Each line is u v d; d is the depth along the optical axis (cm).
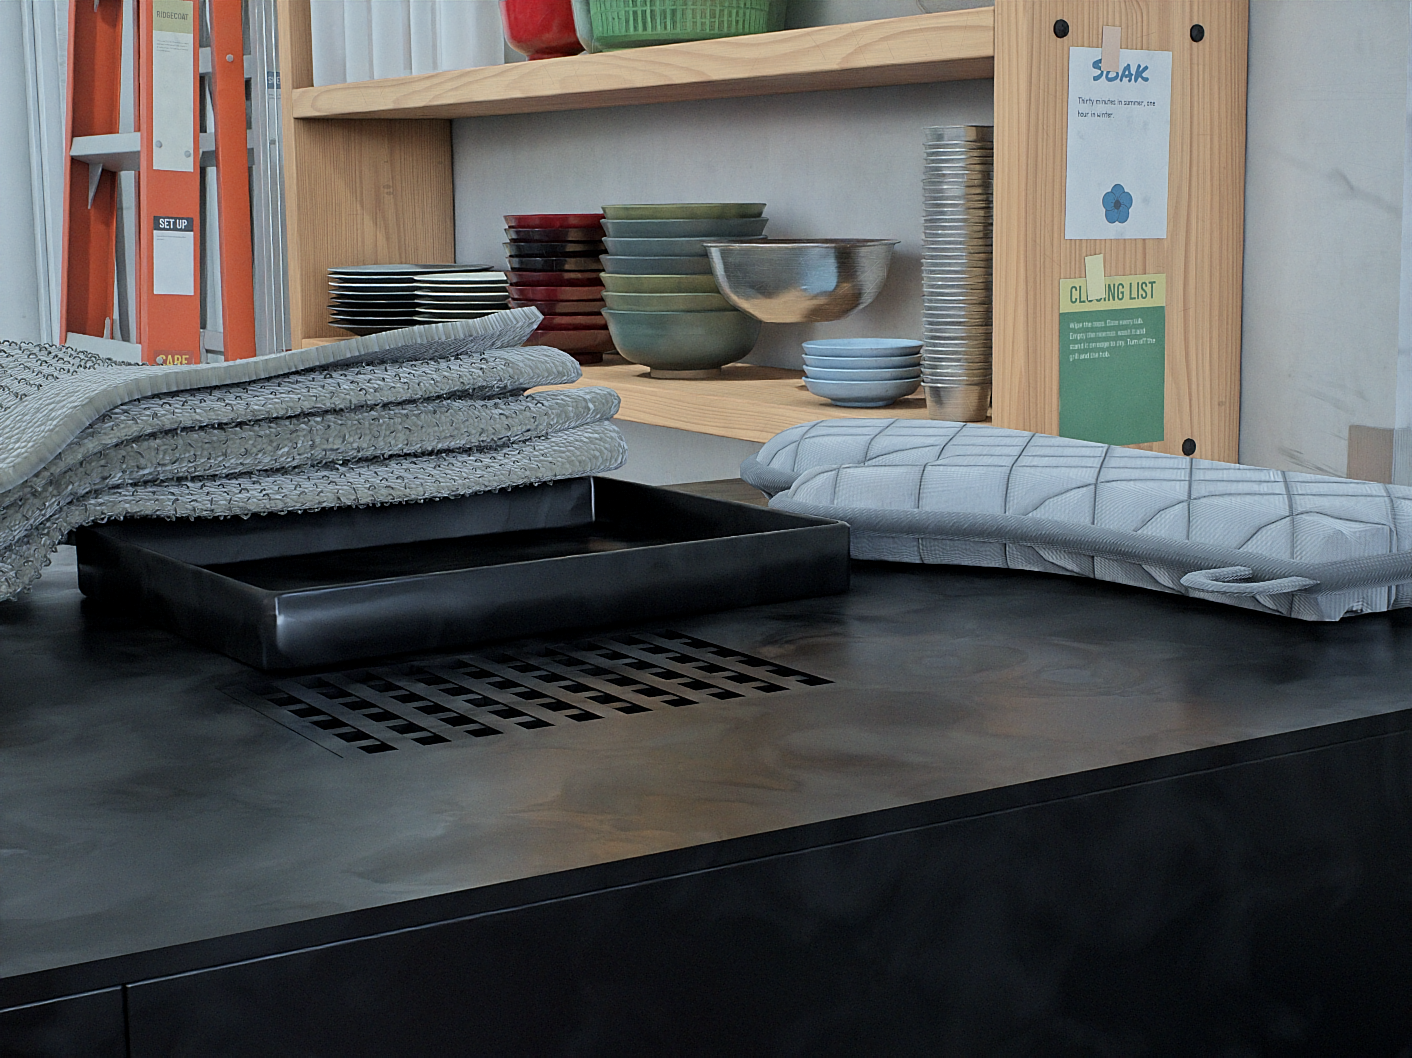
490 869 34.1
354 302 287.3
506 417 62.8
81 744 42.2
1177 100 177.1
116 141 328.4
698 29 222.1
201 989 31.2
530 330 64.7
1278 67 178.2
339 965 32.2
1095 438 176.9
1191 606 54.3
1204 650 49.2
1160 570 54.2
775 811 37.0
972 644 50.2
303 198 298.9
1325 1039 43.5
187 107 318.0
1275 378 181.5
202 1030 31.2
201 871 34.2
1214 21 178.1
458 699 45.7
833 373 197.0
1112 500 55.8
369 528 62.2
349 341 57.8
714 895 35.5
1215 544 52.5
